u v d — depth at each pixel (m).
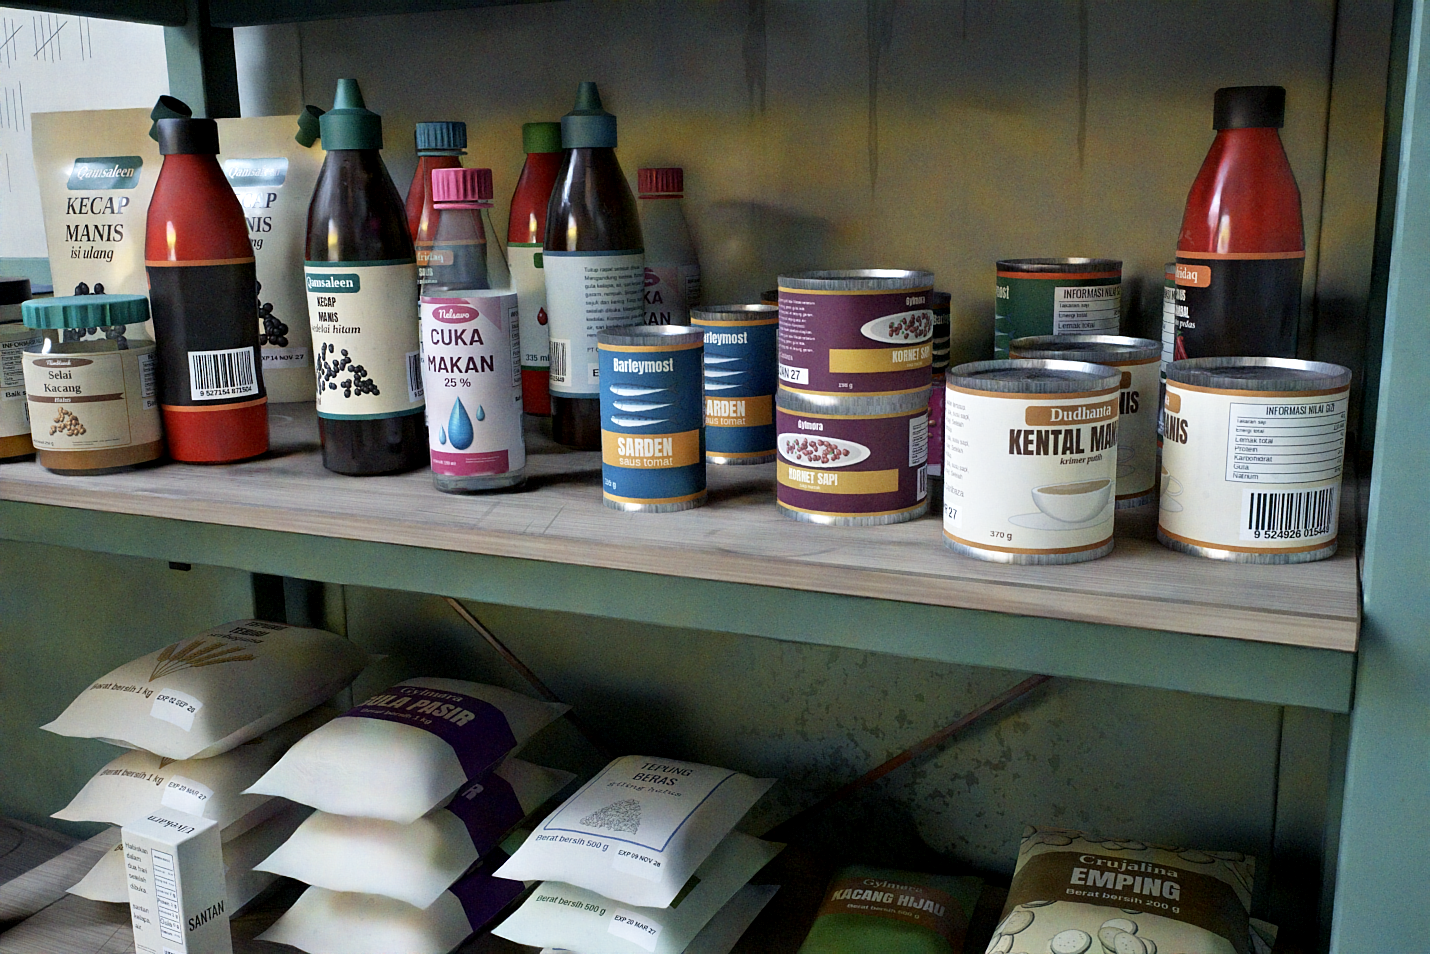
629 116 1.032
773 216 1.001
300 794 0.891
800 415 0.647
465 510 0.692
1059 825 1.007
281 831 1.016
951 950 0.892
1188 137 0.874
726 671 1.097
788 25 0.967
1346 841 0.539
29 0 0.961
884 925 0.897
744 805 0.924
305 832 0.920
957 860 1.047
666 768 0.939
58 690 1.439
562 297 0.816
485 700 0.971
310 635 1.053
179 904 0.867
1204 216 0.679
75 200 0.908
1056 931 0.727
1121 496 0.669
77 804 0.979
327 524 0.696
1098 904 0.745
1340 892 0.545
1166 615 0.529
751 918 0.944
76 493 0.767
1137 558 0.584
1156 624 0.532
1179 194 0.884
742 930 0.930
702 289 1.037
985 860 1.038
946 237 0.952
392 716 0.935
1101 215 0.906
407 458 0.780
